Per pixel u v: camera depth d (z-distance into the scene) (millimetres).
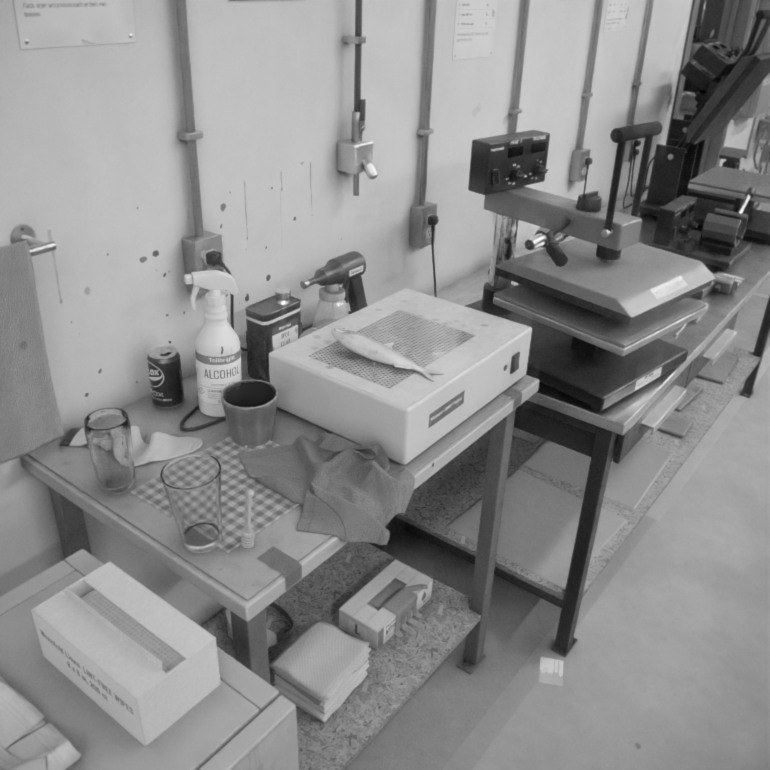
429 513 2414
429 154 2164
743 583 2465
